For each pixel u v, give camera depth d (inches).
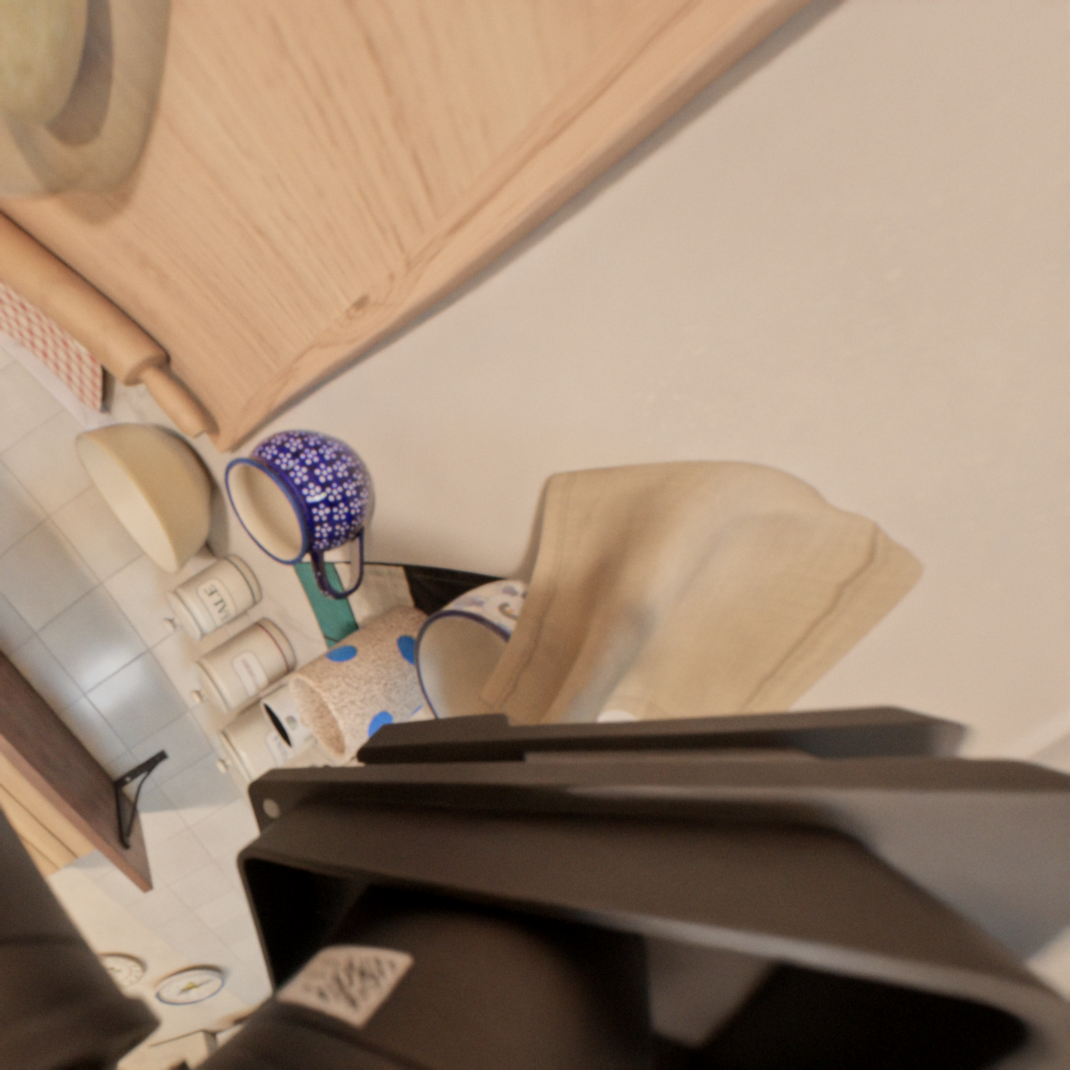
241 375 5.19
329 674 8.27
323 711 10.65
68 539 20.25
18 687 22.87
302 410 5.41
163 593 22.52
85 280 4.14
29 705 22.85
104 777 28.45
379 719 7.94
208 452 11.16
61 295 4.33
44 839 21.65
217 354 4.95
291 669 19.97
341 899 2.51
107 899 38.58
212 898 39.67
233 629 23.01
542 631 2.46
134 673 25.59
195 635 19.29
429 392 2.26
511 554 3.28
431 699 5.85
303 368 3.64
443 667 5.57
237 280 2.28
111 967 46.39
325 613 12.87
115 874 36.48
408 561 6.53
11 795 19.92
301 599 14.12
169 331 5.04
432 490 4.13
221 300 3.02
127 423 10.79
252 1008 60.56
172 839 34.32
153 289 3.58
